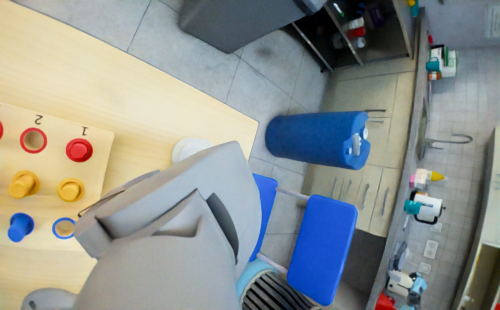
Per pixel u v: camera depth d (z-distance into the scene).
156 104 0.295
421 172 1.350
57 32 0.197
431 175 1.445
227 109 0.381
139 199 0.083
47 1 0.578
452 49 1.551
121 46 0.813
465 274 1.072
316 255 0.713
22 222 0.170
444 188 1.413
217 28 0.915
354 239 1.847
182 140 0.326
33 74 0.189
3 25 0.148
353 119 0.989
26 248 0.197
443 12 1.258
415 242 1.467
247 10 0.757
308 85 1.764
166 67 0.960
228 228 0.130
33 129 0.181
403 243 1.212
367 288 1.632
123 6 0.785
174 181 0.094
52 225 0.202
